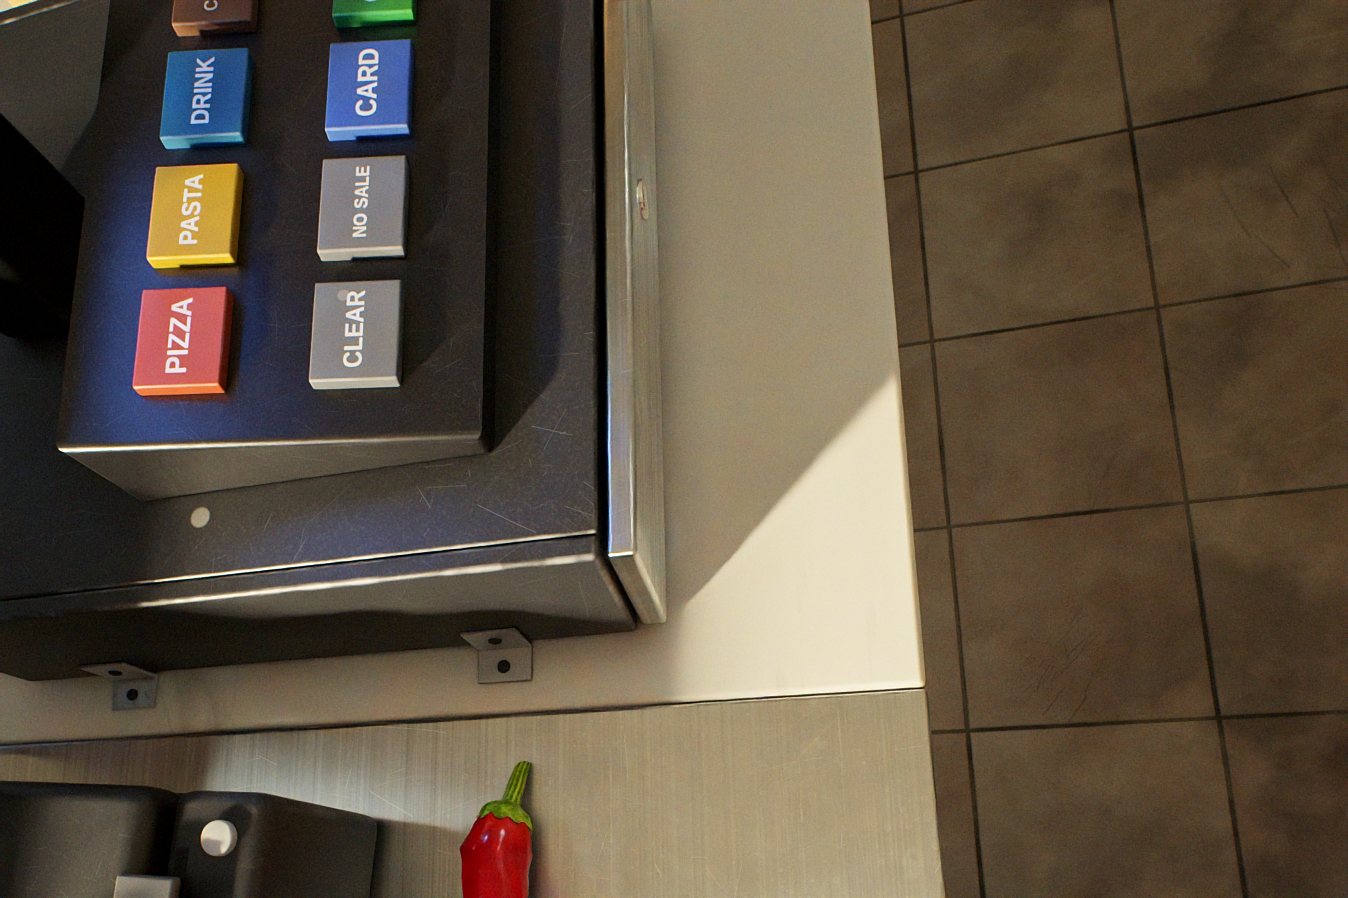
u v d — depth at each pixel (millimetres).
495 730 464
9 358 459
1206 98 1342
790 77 494
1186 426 1259
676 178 501
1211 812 1160
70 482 432
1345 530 1183
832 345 458
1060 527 1276
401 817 468
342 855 424
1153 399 1277
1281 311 1256
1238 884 1137
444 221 380
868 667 422
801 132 486
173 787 507
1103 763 1203
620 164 391
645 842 433
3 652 479
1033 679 1246
